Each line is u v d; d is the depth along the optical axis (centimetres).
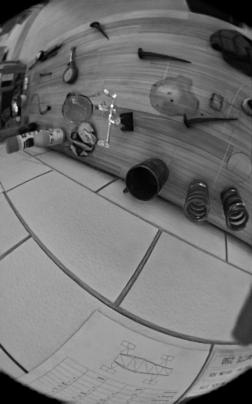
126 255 22.9
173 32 12.1
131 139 34.5
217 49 10.1
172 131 28.0
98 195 36.7
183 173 31.3
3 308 8.8
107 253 22.6
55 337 9.0
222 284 18.7
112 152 39.6
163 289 18.3
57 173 41.0
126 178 29.7
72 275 18.4
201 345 8.8
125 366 7.0
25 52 120.5
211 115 21.2
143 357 8.4
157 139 30.9
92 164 46.1
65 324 11.2
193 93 20.8
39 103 47.0
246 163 21.0
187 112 23.9
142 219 32.2
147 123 30.2
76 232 24.8
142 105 28.4
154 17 9.7
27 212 25.4
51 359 5.5
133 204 35.3
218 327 11.0
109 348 9.4
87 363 6.7
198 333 11.0
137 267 21.4
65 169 44.0
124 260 22.0
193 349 8.5
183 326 12.6
